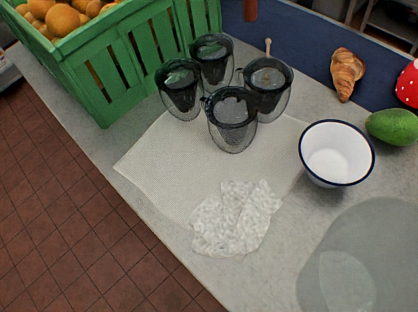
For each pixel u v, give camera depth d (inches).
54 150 66.01
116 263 50.45
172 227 18.31
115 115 23.13
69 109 25.12
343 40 25.52
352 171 18.11
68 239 53.86
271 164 19.74
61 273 50.42
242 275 16.27
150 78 23.52
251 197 17.51
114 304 46.67
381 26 70.00
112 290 47.97
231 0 31.07
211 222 17.53
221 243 16.75
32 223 56.56
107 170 21.17
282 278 15.89
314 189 18.45
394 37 72.87
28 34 18.49
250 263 16.57
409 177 17.93
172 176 20.19
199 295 46.10
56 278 50.00
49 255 52.51
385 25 70.08
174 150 21.31
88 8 25.27
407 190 17.50
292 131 20.91
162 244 51.42
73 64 17.60
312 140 18.85
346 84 21.06
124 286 48.15
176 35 22.83
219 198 18.92
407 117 17.25
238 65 25.26
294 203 18.14
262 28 27.65
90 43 17.59
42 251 53.08
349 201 17.70
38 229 55.69
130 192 19.98
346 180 18.15
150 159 21.14
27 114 74.07
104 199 57.57
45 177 62.26
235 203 17.75
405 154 18.84
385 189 17.76
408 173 18.09
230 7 30.22
